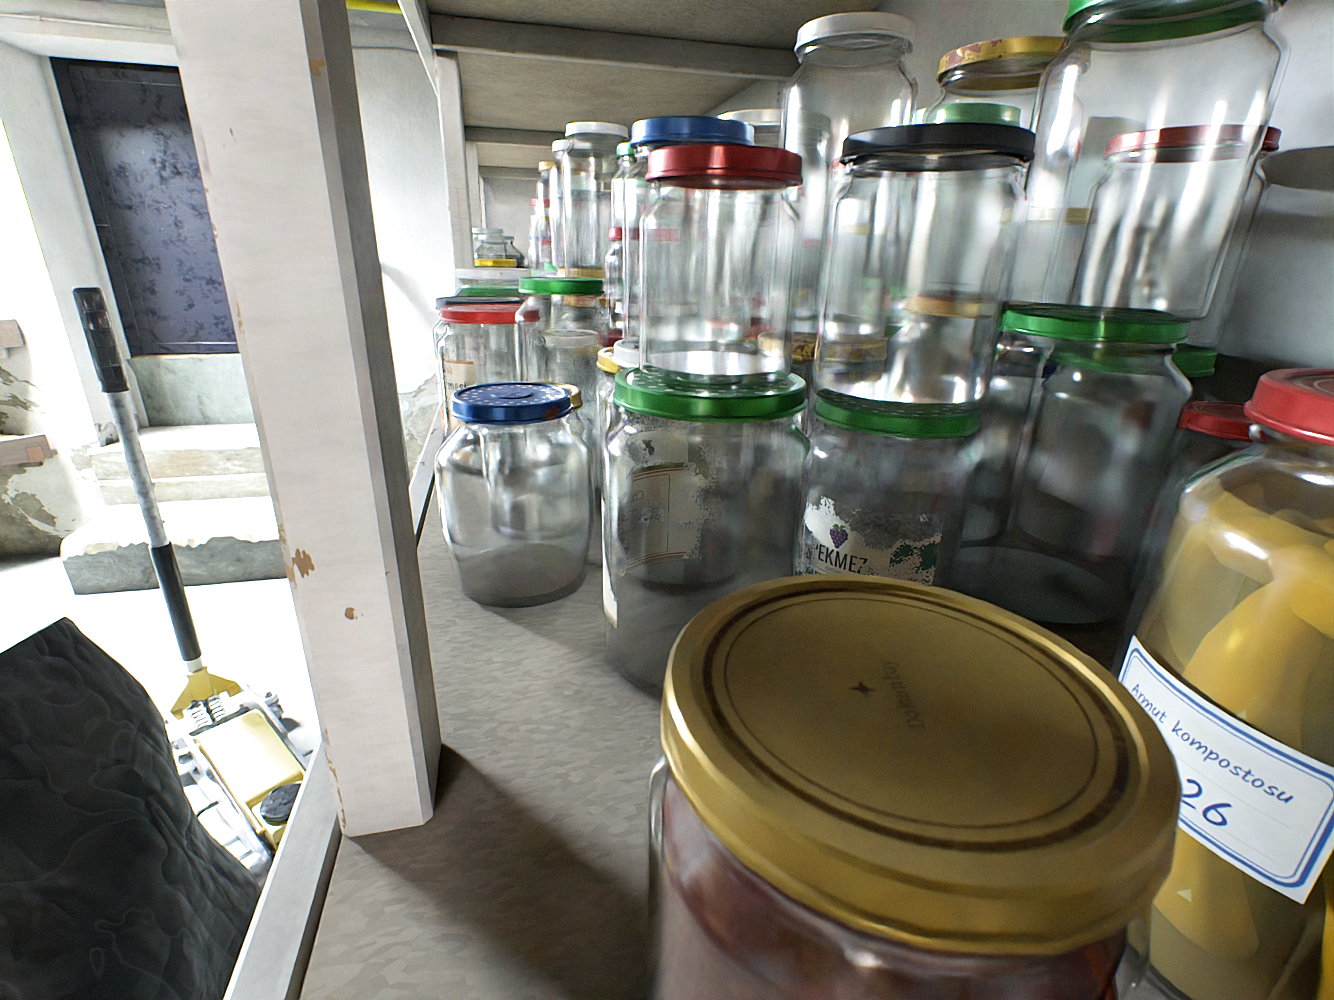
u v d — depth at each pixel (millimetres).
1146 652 179
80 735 553
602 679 307
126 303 2651
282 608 2278
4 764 504
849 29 337
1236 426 339
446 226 2542
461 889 206
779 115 432
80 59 2385
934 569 332
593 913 200
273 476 175
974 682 119
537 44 861
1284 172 392
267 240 156
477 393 360
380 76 2323
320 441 175
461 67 1075
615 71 1075
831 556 340
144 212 2562
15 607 2241
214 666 1961
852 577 152
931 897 79
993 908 78
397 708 209
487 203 2548
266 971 180
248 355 164
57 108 2387
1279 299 398
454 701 290
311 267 160
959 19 650
